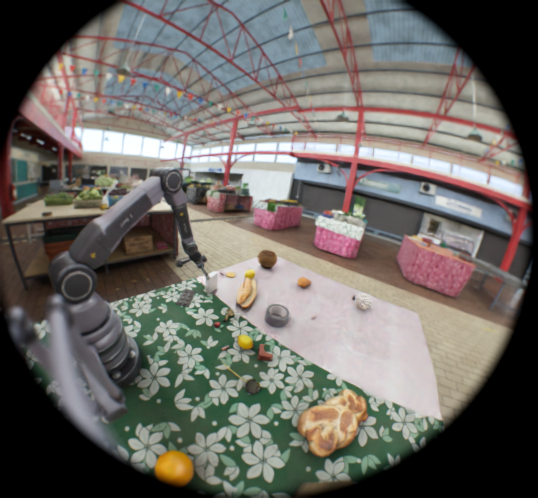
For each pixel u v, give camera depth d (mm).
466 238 5273
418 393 294
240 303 740
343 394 315
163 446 164
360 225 3786
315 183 10035
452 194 5308
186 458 138
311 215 10674
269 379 408
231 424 258
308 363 478
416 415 223
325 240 4289
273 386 385
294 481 129
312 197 10570
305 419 248
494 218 3860
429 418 197
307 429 226
